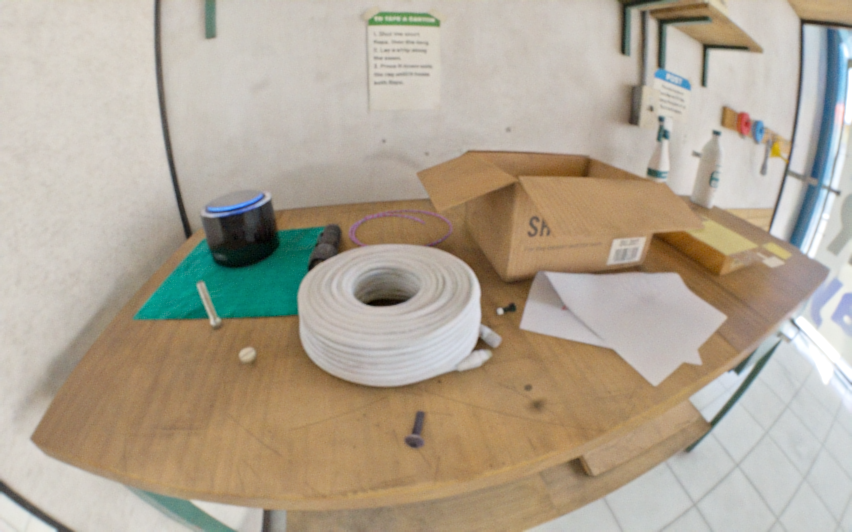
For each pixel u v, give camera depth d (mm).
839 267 806
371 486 157
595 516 645
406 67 555
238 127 539
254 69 495
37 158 183
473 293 252
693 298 318
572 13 542
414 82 572
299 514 567
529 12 533
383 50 531
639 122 653
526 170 508
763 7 531
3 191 133
